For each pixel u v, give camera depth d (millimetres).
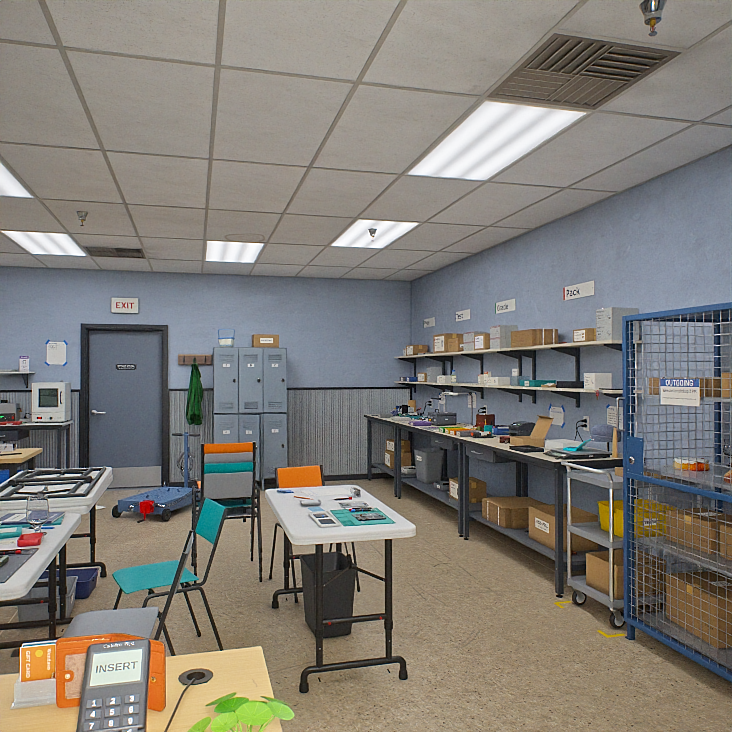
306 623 3784
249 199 4802
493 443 5237
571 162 3969
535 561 5011
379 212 5202
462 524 5771
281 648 3442
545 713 2782
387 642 3075
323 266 7852
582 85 2903
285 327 8639
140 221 5494
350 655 3355
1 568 2432
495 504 5273
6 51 2584
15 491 3756
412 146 3682
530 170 4125
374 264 7712
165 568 3369
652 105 3121
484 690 2983
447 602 4124
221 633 3641
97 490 3844
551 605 4067
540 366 5701
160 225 5644
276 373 8061
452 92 2966
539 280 5718
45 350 7875
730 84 2895
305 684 2966
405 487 8236
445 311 7858
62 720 986
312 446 8697
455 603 4105
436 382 7731
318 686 3025
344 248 6711
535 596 4230
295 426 8643
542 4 2261
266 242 6369
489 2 2248
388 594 3073
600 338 4428
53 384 7462
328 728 2668
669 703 2863
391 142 3617
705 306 2991
